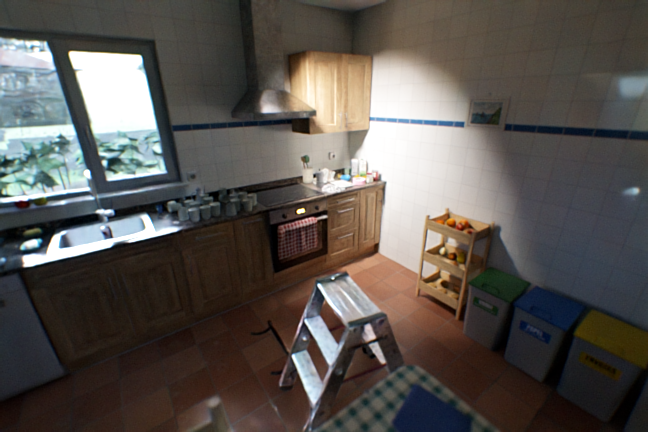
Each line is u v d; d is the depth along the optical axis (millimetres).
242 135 2717
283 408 1766
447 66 2342
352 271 3156
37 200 2007
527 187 2079
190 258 2182
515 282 2121
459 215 2520
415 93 2632
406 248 3151
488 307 2063
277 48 2435
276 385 1909
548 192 1983
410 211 2989
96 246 1816
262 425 1675
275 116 2345
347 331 1340
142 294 2060
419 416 965
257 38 2320
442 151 2548
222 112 2555
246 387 1898
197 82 2375
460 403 1009
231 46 2442
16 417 1736
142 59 2179
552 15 1759
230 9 2357
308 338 1779
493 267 2415
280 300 2716
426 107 2575
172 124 2360
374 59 2917
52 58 1921
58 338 1839
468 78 2233
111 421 1707
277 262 2616
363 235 3261
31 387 1902
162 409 1770
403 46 2621
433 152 2621
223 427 887
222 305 2540
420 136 2692
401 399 1025
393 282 2958
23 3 1727
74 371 2009
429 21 2377
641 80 1534
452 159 2489
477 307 2133
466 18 2148
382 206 3300
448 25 2263
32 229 2037
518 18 1897
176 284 2184
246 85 2605
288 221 2553
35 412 1763
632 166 1633
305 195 2704
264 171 2956
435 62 2415
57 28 1836
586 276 1919
